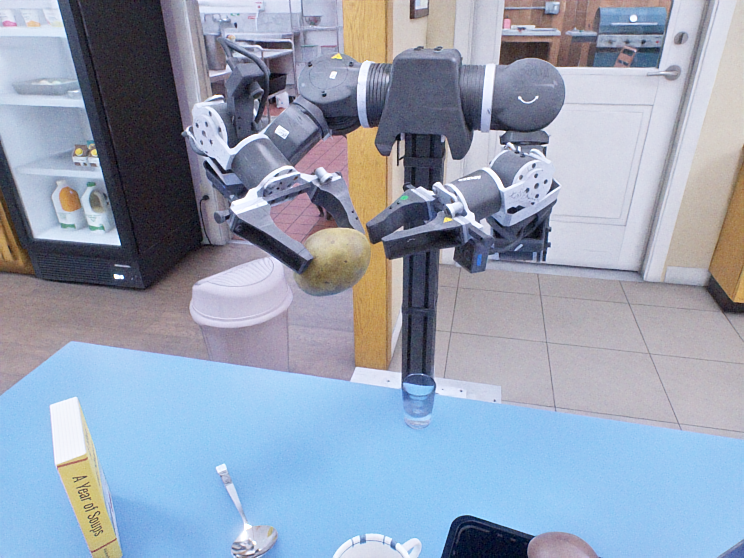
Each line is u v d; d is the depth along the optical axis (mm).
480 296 2587
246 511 698
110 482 743
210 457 781
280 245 550
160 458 780
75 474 567
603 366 2093
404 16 1795
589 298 2562
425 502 708
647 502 706
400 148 1952
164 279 2771
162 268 2760
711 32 2176
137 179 2501
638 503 705
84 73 2141
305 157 4867
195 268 2881
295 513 695
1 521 690
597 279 2733
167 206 2756
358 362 2069
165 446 801
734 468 756
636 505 702
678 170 2440
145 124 2524
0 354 2198
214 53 3235
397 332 2249
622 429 825
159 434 823
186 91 2756
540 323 2370
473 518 630
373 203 1749
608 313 2440
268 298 1746
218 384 928
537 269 2827
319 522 683
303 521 684
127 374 955
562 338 2265
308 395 900
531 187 614
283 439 811
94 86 2184
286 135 810
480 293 2613
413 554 598
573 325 2354
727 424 1808
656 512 693
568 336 2278
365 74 809
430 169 871
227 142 586
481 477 744
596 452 784
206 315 1729
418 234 564
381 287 1891
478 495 718
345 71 825
